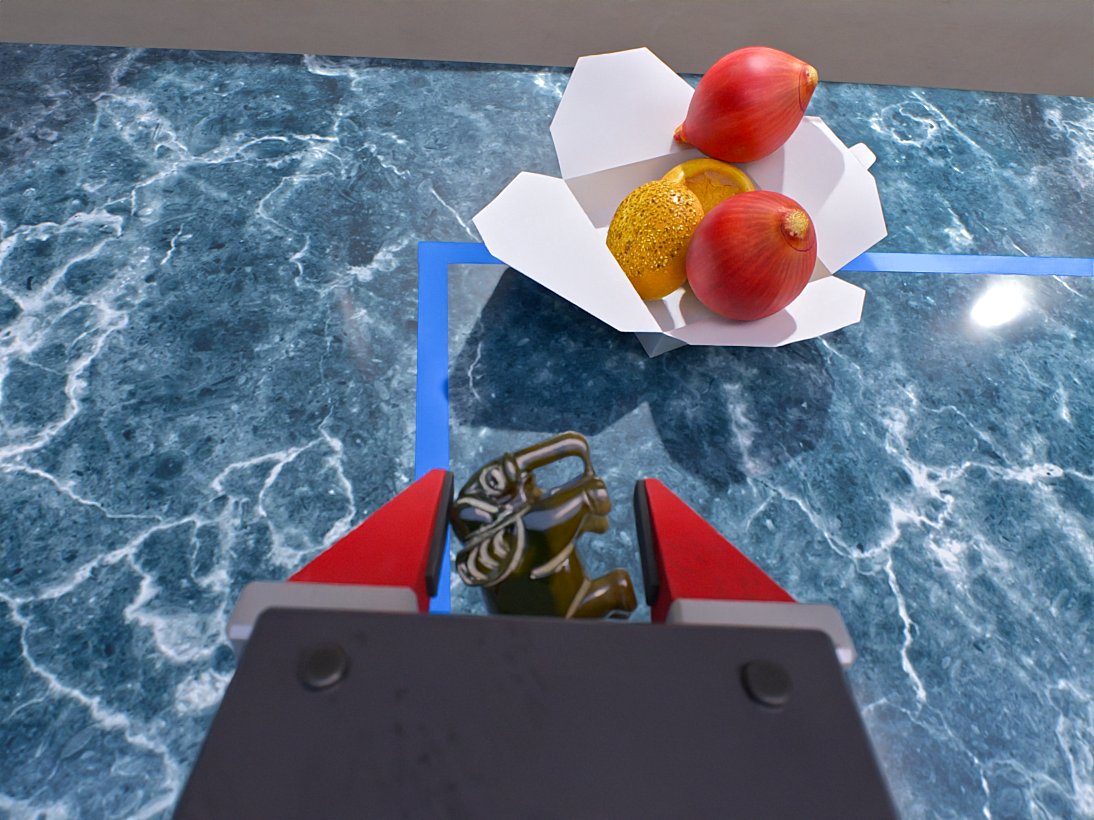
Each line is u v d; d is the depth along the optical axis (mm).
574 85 427
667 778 74
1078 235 510
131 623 299
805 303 383
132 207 419
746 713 80
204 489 334
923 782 302
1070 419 418
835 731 79
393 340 391
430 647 86
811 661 87
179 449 343
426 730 77
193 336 377
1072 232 511
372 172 458
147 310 382
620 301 368
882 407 406
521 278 425
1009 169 542
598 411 382
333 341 386
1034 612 350
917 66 670
